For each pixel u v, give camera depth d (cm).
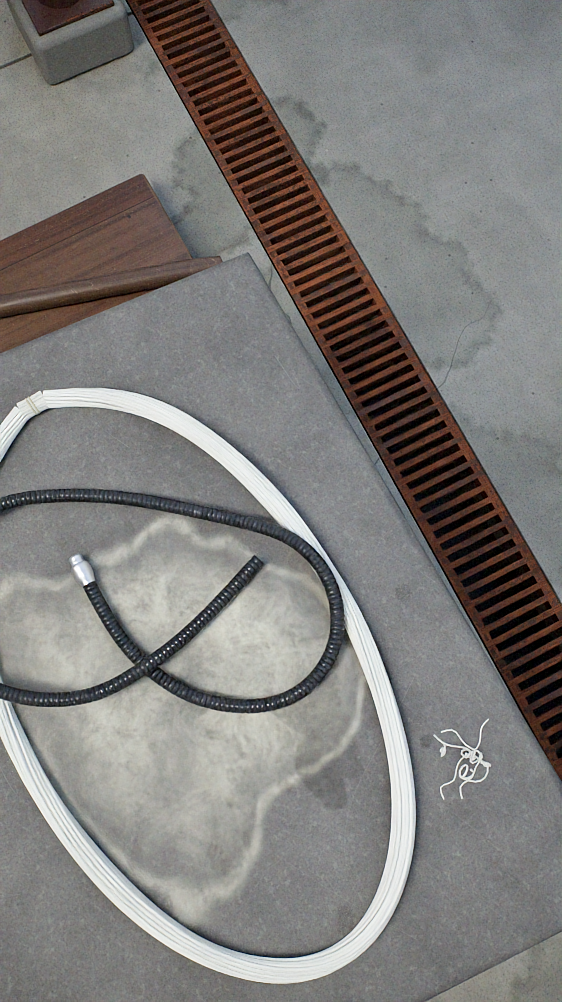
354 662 77.4
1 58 139.9
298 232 134.8
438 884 73.2
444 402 126.7
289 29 141.2
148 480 81.2
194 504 79.6
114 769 75.3
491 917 72.6
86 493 79.4
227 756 75.5
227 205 133.8
